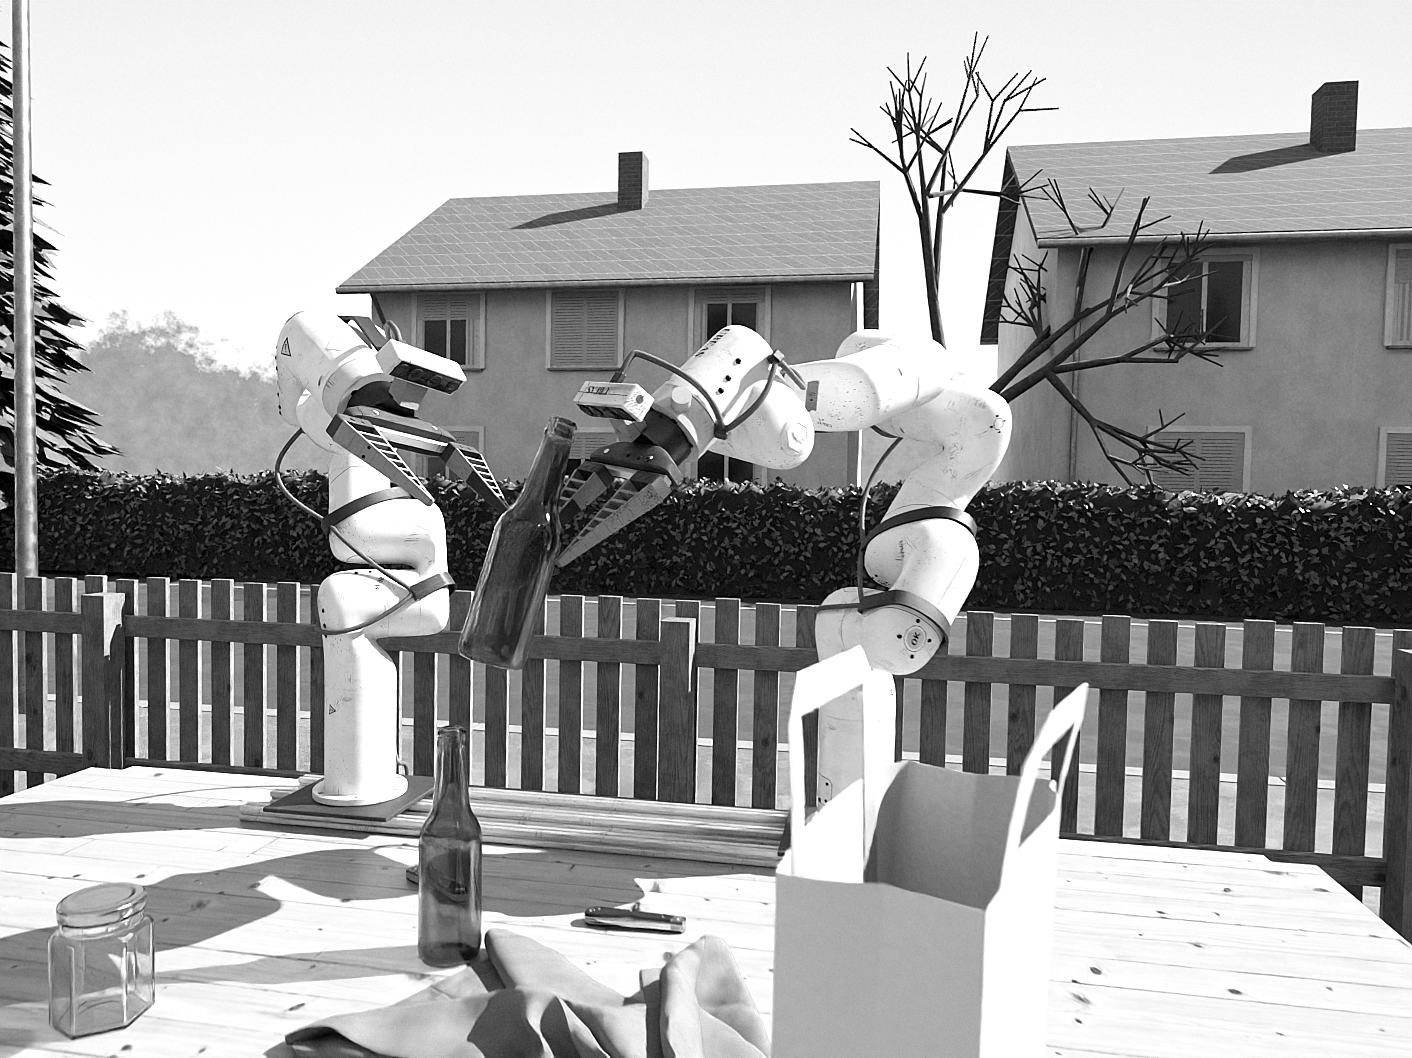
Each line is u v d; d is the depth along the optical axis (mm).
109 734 3183
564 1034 718
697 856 1169
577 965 907
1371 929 1017
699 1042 731
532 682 3008
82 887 1060
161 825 1257
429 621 1316
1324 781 4360
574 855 1181
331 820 1260
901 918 424
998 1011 430
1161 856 1215
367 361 921
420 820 1237
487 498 920
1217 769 2643
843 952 432
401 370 872
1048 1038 799
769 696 2869
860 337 1157
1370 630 2558
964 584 1119
